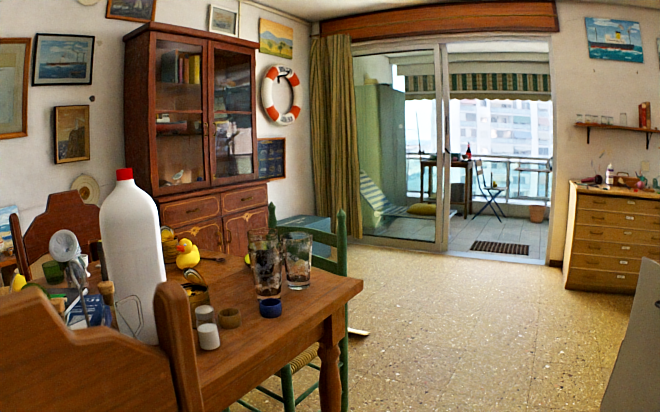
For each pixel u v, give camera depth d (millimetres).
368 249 3928
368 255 3725
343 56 3634
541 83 4815
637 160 2515
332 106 3773
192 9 2526
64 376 281
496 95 5230
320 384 1014
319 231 1385
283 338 707
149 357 379
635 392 946
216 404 633
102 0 1861
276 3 3196
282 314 797
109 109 2089
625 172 2489
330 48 3713
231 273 1055
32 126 1637
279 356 798
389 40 3506
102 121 2058
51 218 1063
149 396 381
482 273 3075
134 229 599
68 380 285
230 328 725
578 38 2583
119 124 2173
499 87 5166
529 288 2667
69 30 1717
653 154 2417
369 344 2062
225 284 970
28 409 241
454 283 2899
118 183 611
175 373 415
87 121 1928
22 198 1631
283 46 3505
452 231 4556
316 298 880
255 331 720
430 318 2337
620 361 1081
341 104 3762
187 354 417
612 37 2386
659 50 2156
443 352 1920
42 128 1697
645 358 932
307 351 1205
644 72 2312
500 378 1616
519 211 5216
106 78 2028
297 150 3911
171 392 413
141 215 606
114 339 337
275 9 3360
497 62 5068
